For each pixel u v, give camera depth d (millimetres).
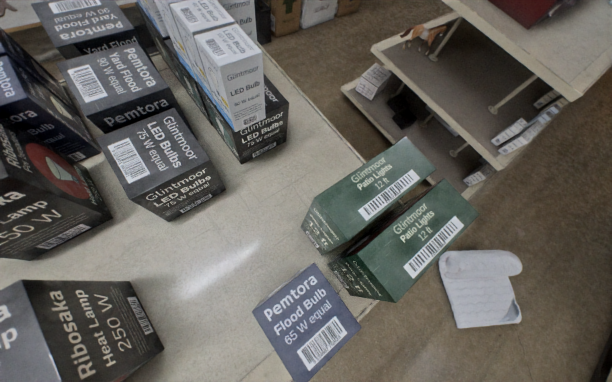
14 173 243
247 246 403
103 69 334
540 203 1662
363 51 2017
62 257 353
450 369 1149
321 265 410
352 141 1610
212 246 394
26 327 191
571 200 1722
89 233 372
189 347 335
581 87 772
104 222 380
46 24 349
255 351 346
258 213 429
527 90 1320
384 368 1105
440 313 1247
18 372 180
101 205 376
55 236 338
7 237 289
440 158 1479
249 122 355
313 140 514
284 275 394
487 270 1238
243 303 368
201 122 486
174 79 518
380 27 2199
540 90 1340
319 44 1959
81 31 354
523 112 1235
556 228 1597
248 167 462
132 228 385
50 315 206
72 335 214
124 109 325
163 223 396
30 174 265
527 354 1236
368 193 298
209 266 381
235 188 441
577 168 1868
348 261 303
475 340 1222
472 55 1369
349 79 1850
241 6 325
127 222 387
